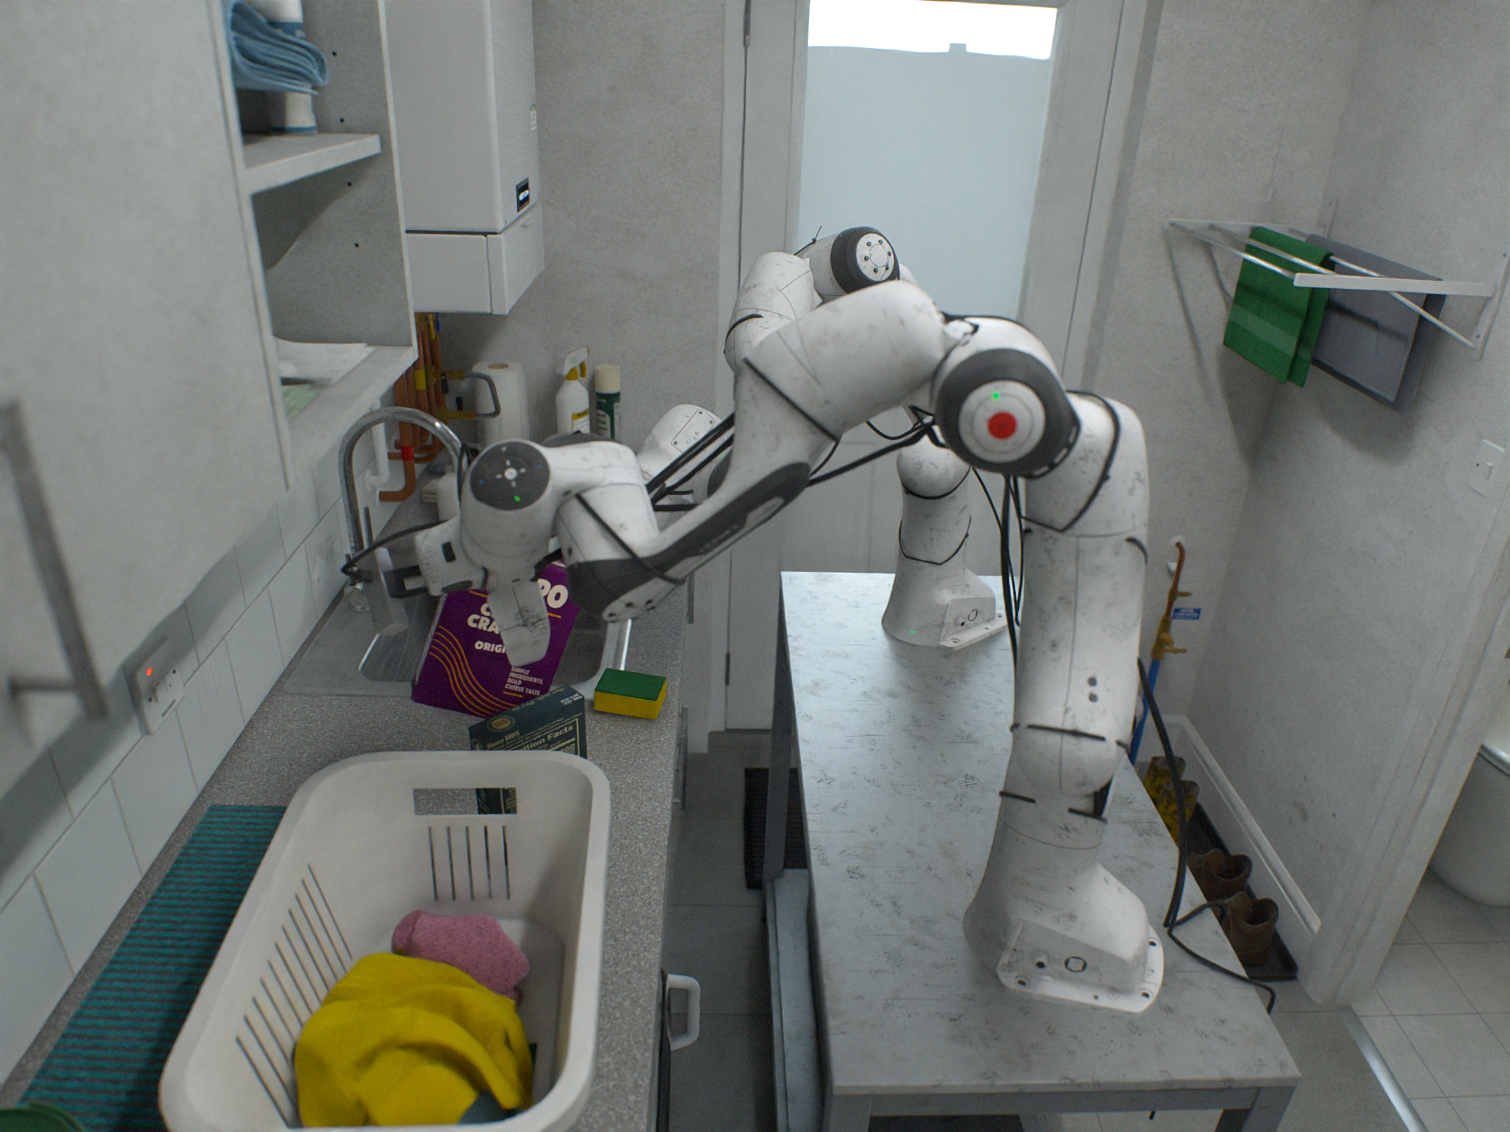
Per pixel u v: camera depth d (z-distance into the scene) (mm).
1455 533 1821
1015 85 2243
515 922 1154
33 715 523
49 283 526
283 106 1008
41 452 525
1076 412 853
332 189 1094
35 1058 969
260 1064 855
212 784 1344
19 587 510
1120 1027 1073
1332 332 2037
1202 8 2080
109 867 1119
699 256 2292
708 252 2288
